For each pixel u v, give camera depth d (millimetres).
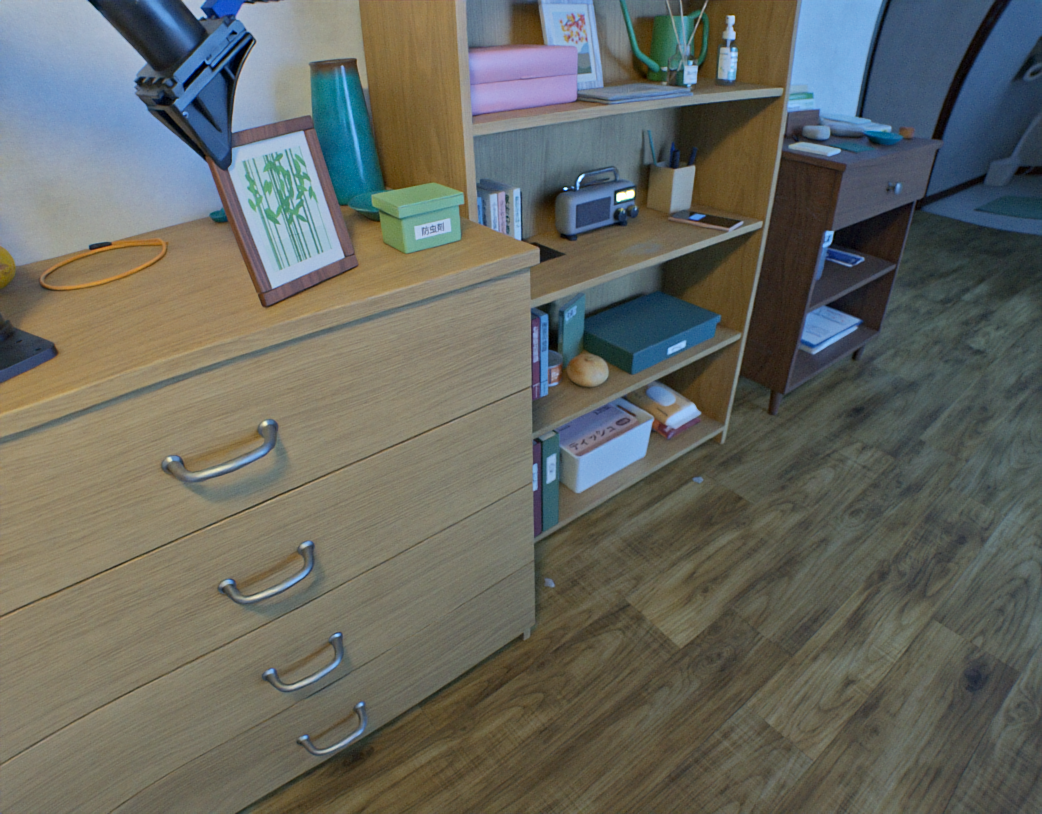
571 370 1278
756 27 1169
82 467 519
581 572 1315
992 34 3192
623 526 1427
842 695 1044
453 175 851
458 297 696
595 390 1288
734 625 1190
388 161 995
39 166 744
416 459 767
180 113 473
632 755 982
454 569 913
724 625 1191
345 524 741
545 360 1229
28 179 743
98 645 599
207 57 475
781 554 1339
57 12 704
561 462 1445
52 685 587
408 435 741
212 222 869
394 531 799
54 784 642
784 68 1159
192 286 659
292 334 584
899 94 3405
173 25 445
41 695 585
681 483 1548
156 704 678
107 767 673
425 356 704
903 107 3414
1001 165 4052
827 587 1255
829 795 900
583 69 1088
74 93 734
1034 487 1473
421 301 667
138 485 560
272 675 763
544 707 1062
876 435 1689
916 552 1316
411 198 709
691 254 1529
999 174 4079
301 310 594
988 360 2025
